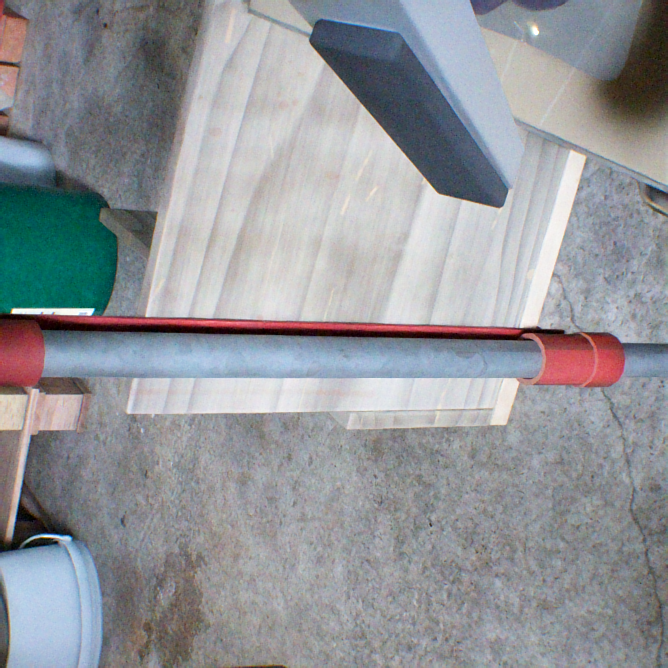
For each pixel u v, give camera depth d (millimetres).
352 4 81
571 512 1666
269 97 777
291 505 2196
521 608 1736
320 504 2127
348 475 2065
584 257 1657
